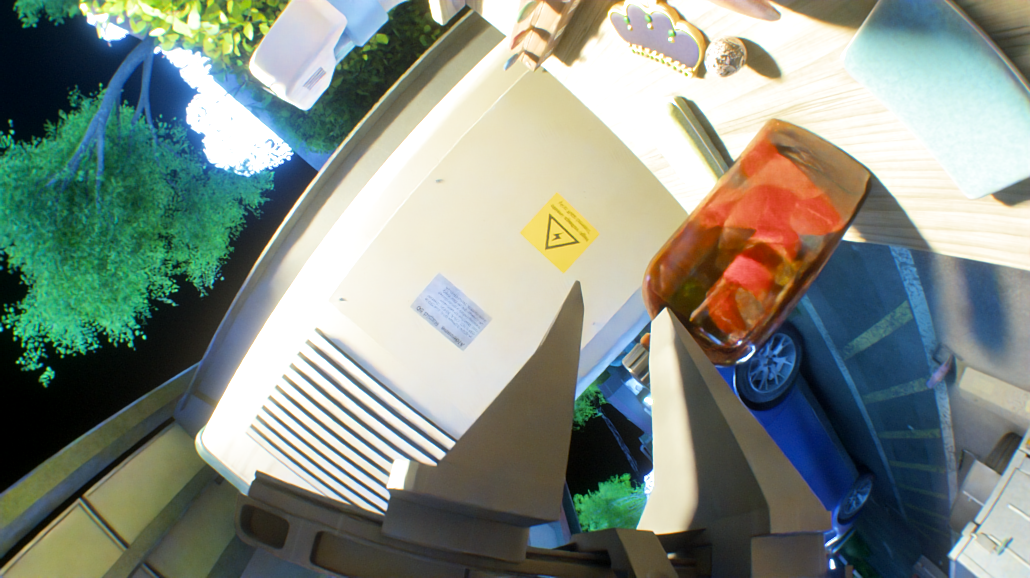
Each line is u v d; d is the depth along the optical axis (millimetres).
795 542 67
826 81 164
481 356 732
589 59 364
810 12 135
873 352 1724
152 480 1041
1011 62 52
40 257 5376
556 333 98
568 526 3717
